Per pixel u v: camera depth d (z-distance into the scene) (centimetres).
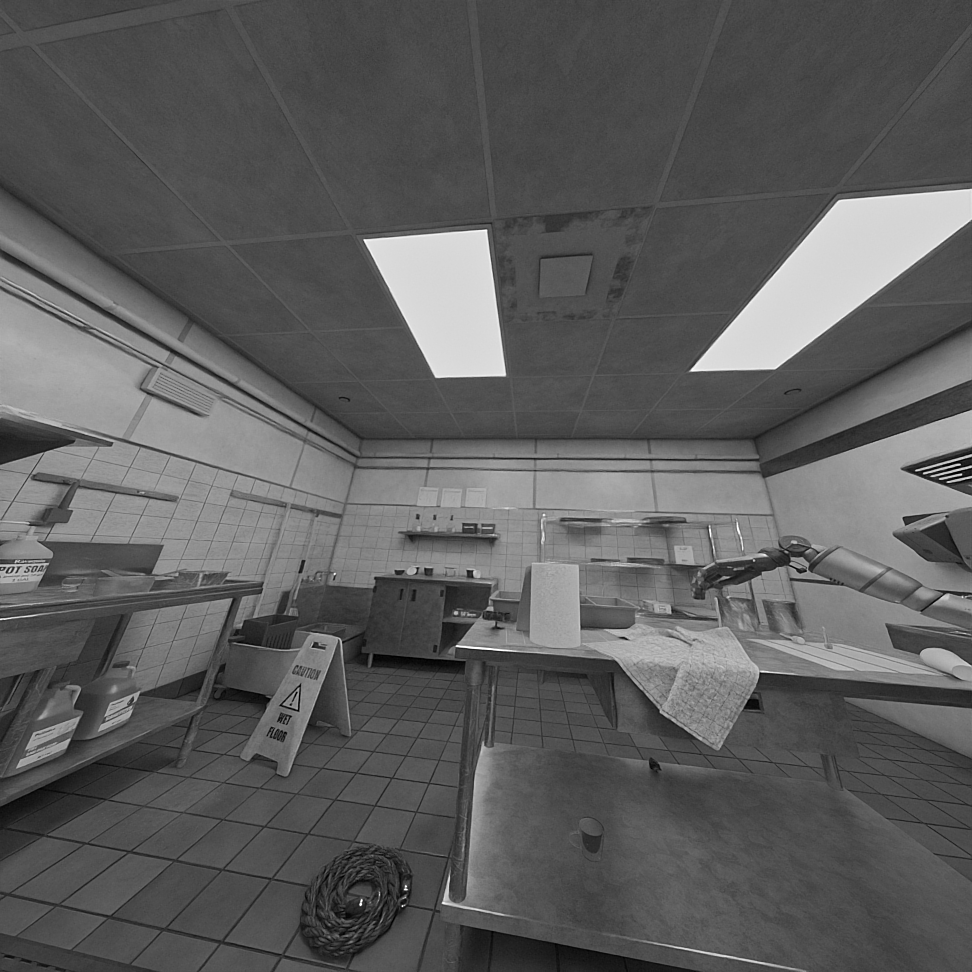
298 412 291.0
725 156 107.2
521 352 215.5
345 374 252.8
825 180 112.5
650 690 76.1
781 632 121.7
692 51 85.5
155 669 184.6
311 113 101.2
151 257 155.6
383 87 94.8
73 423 148.8
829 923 68.6
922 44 82.7
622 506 332.1
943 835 118.7
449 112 99.5
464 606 310.5
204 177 120.4
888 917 70.3
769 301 164.6
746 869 80.0
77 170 120.0
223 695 195.7
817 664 82.9
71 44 89.2
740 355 207.9
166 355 185.5
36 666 91.5
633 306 172.1
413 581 273.3
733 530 311.5
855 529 233.5
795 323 178.6
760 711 74.2
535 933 65.9
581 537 325.1
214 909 84.1
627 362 221.1
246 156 113.2
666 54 86.2
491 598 121.2
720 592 290.5
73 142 111.5
